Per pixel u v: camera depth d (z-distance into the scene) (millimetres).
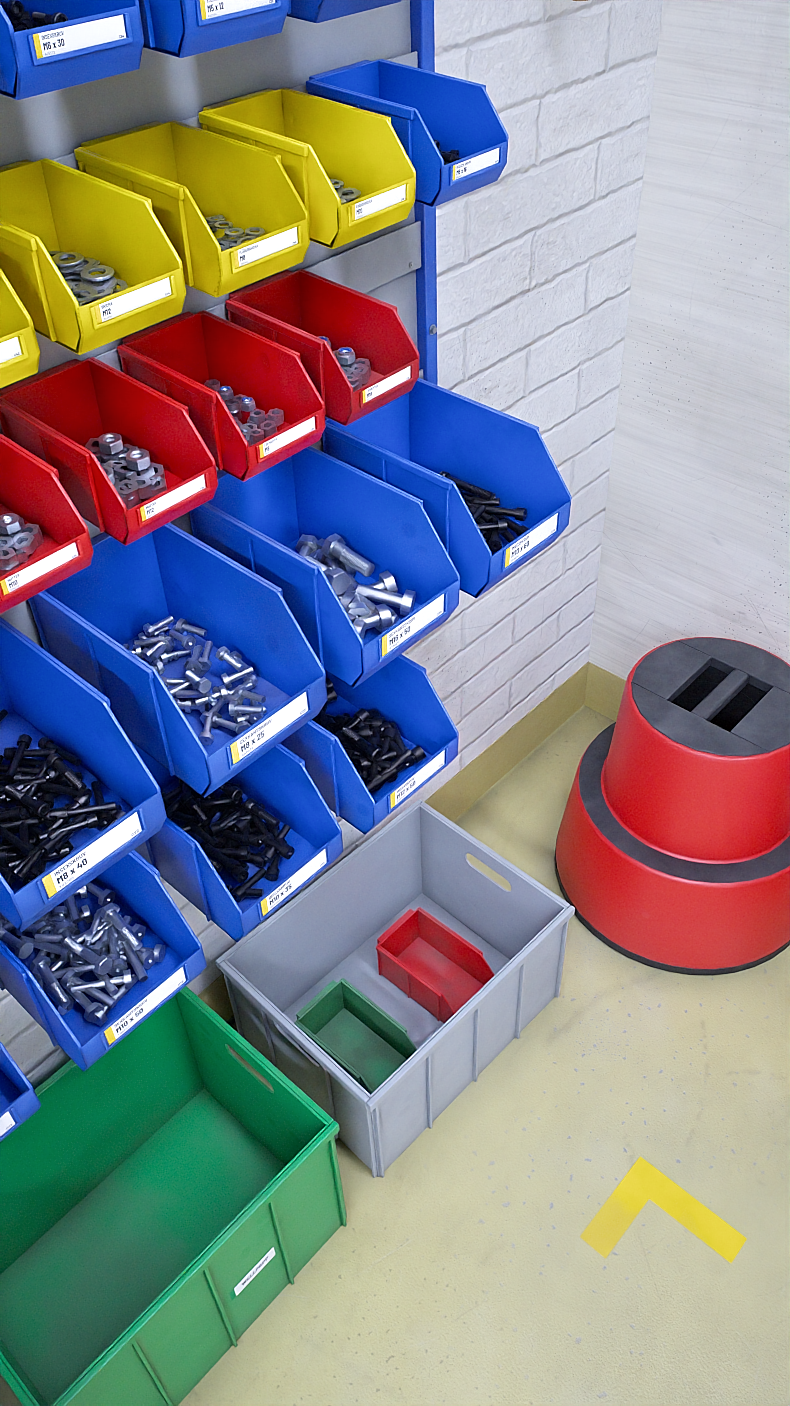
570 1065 1561
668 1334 1299
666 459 1684
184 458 901
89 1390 1073
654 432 1673
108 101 853
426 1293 1342
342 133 929
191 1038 1451
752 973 1662
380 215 894
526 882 1537
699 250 1467
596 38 1268
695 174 1416
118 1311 1336
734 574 1710
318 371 977
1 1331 1324
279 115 962
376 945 1720
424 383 1243
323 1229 1363
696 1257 1362
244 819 1185
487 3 1115
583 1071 1553
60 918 1105
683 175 1428
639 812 1587
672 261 1503
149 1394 1187
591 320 1530
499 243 1302
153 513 852
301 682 1017
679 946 1626
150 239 775
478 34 1125
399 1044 1558
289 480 1183
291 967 1592
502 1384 1267
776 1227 1386
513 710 1902
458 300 1292
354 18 993
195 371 1021
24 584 790
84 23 643
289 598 1052
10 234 722
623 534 1825
